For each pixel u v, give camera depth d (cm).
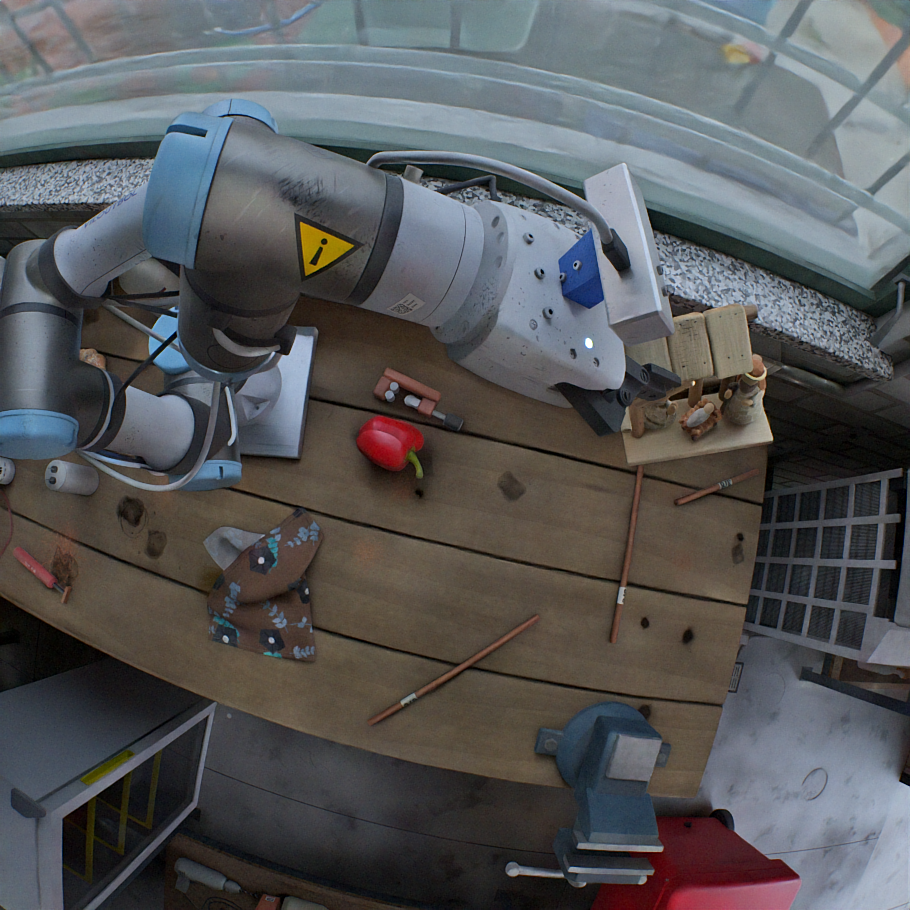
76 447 33.3
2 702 85.5
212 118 14.0
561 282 22.9
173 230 14.4
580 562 67.1
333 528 68.0
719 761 141.5
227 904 115.9
